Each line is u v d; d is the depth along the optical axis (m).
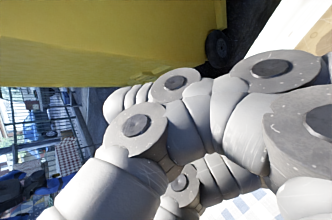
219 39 0.904
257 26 0.873
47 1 0.472
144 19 0.653
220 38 0.910
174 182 0.065
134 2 0.629
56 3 0.484
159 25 0.698
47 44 0.470
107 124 3.034
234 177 0.061
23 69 0.745
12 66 0.700
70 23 0.499
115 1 0.584
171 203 0.060
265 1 0.842
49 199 2.601
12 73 0.795
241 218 0.210
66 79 0.984
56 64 0.704
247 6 0.902
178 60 0.763
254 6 0.878
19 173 2.222
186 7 0.803
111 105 0.054
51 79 0.956
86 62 0.705
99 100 3.215
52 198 2.513
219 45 0.909
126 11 0.607
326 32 0.136
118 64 0.774
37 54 0.590
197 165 0.067
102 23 0.553
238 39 0.948
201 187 0.062
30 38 0.446
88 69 0.812
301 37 0.146
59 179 2.237
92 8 0.538
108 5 0.569
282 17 0.154
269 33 0.162
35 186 2.007
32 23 0.451
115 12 0.582
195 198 0.059
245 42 0.921
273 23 0.159
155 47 0.682
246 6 0.906
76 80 1.033
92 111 3.726
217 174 0.062
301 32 0.146
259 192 0.188
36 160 3.267
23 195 1.993
